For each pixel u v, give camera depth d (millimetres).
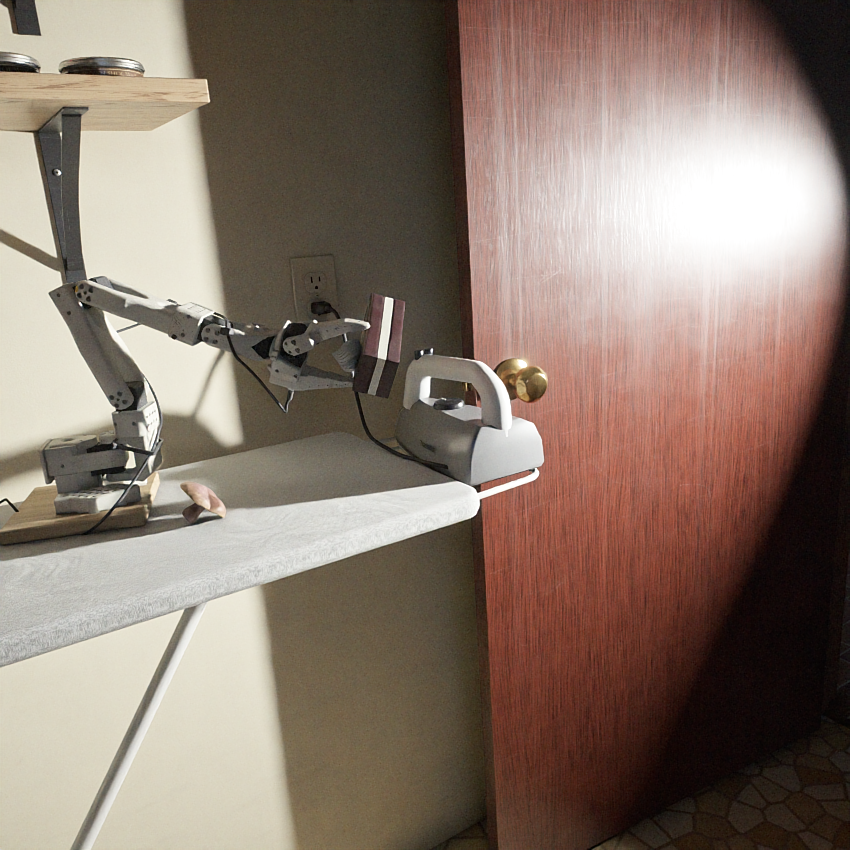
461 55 1003
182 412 1069
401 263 1209
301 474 972
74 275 960
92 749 1095
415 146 1182
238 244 1065
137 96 745
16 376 950
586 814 1434
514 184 1080
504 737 1296
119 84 735
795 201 1346
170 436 1066
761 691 1607
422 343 1259
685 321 1286
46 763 1064
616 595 1349
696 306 1290
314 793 1320
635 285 1220
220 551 759
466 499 860
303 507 860
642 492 1325
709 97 1208
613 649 1374
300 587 1225
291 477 963
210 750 1196
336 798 1347
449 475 958
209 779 1205
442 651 1413
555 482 1230
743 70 1228
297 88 1067
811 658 1665
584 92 1101
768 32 1235
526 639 1273
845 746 1697
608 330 1214
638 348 1251
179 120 993
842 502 1665
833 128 1350
